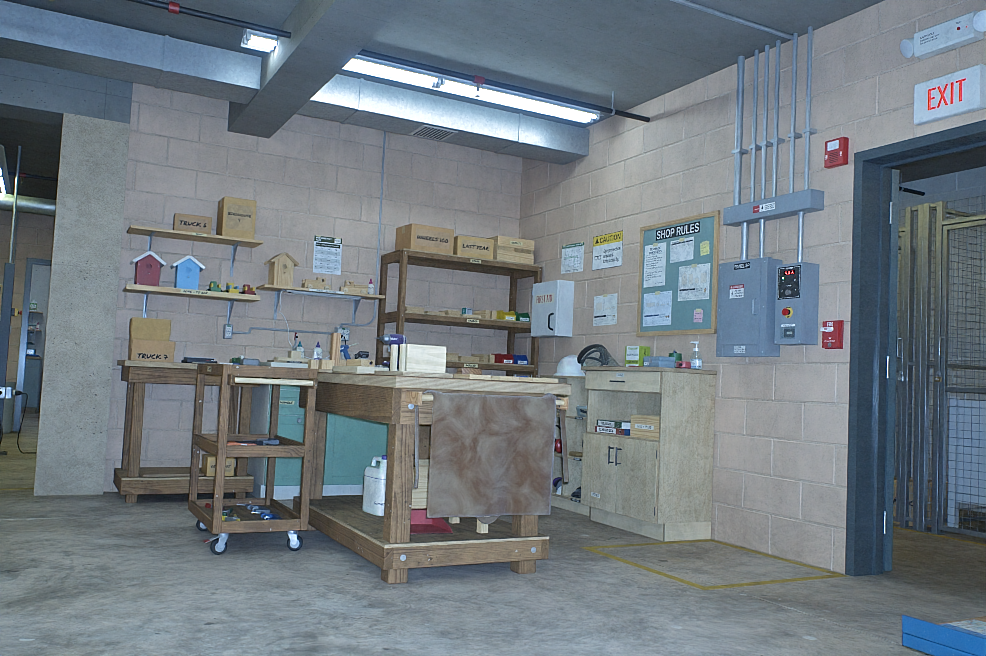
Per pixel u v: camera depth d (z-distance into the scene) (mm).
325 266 6389
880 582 3960
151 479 5236
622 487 5018
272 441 4379
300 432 5659
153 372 5260
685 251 5286
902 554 4713
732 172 4989
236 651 2560
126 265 5736
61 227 5445
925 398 5646
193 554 3864
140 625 2771
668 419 4808
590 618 3110
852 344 4162
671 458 4809
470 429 3477
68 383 5436
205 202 5992
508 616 3085
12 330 10068
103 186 5569
